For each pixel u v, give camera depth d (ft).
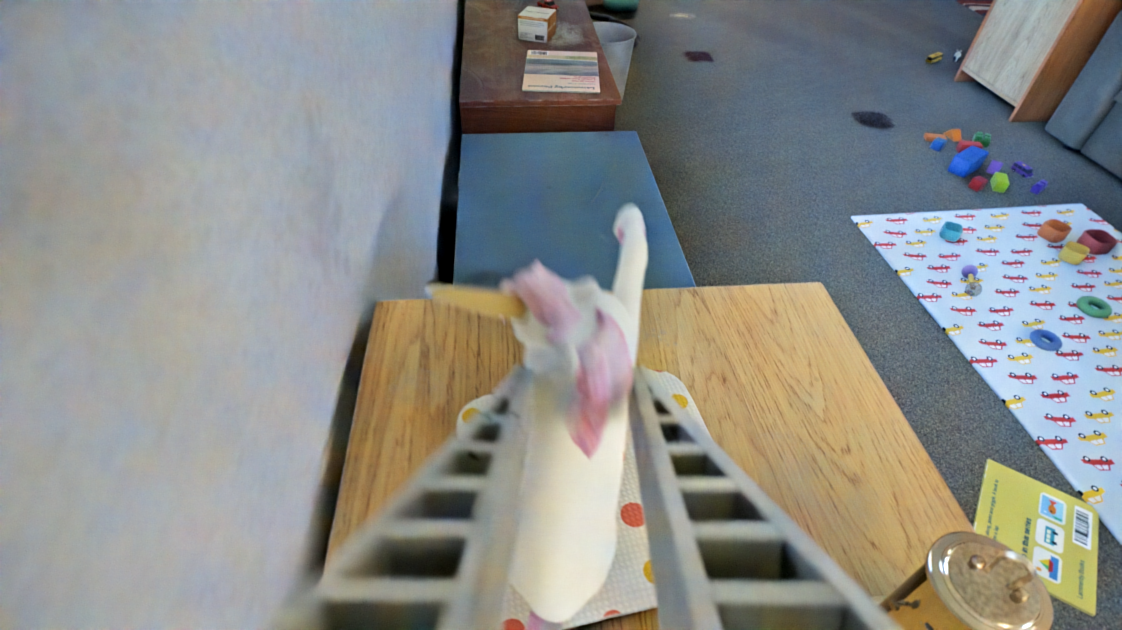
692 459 0.323
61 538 0.594
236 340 0.989
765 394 1.555
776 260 6.146
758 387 1.571
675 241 3.735
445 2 5.311
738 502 0.286
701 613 0.204
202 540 0.854
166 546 0.767
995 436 4.631
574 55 5.766
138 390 0.726
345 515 1.282
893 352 5.249
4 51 0.554
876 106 8.890
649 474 0.323
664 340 1.686
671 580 0.245
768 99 8.960
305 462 1.280
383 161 2.258
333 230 1.568
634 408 0.413
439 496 0.290
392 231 2.366
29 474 0.559
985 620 0.845
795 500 1.338
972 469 4.411
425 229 3.313
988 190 7.257
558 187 4.148
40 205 0.588
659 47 10.369
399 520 0.261
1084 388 4.989
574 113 5.219
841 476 1.386
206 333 0.893
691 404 1.453
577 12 6.732
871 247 6.354
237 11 1.054
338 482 1.505
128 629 0.686
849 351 1.675
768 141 8.002
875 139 8.131
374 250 2.034
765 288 1.860
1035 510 4.155
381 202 2.185
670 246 3.697
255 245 1.081
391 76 2.509
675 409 0.378
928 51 10.600
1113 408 4.844
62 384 0.605
